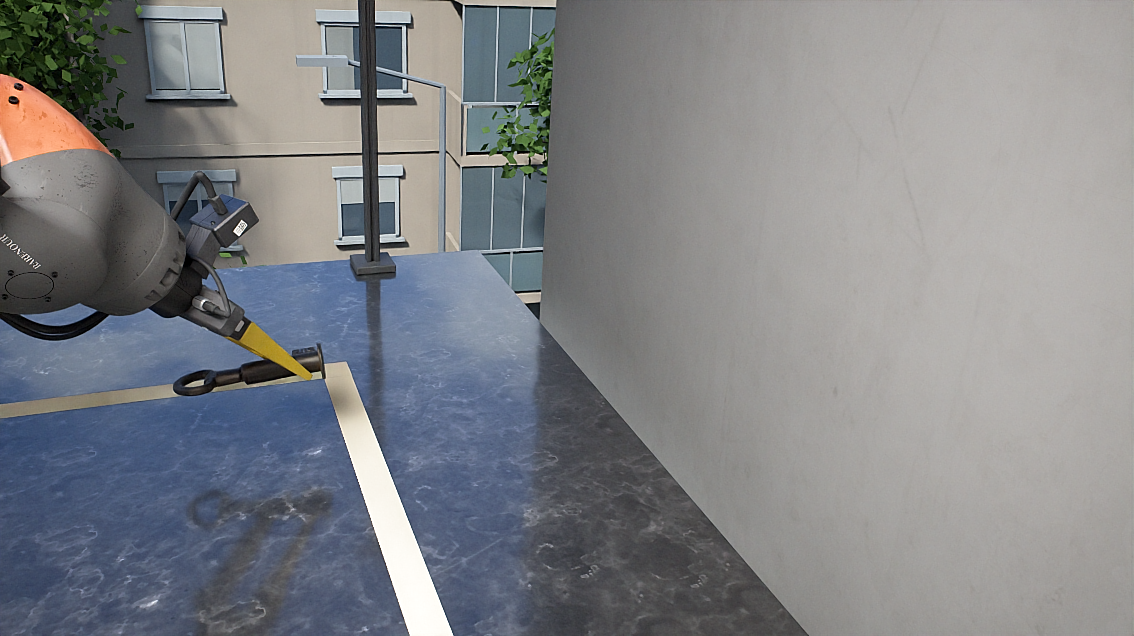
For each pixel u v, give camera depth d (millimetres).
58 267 671
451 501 923
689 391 1396
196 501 899
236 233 858
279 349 912
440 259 1521
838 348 1036
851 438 1027
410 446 1009
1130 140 680
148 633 740
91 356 1151
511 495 939
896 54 909
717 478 1333
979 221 825
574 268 1833
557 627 773
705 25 1262
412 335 1258
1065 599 769
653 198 1462
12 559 809
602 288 1699
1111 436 715
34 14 13465
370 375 1149
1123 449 706
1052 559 778
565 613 789
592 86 1667
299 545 849
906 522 950
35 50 14647
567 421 1077
